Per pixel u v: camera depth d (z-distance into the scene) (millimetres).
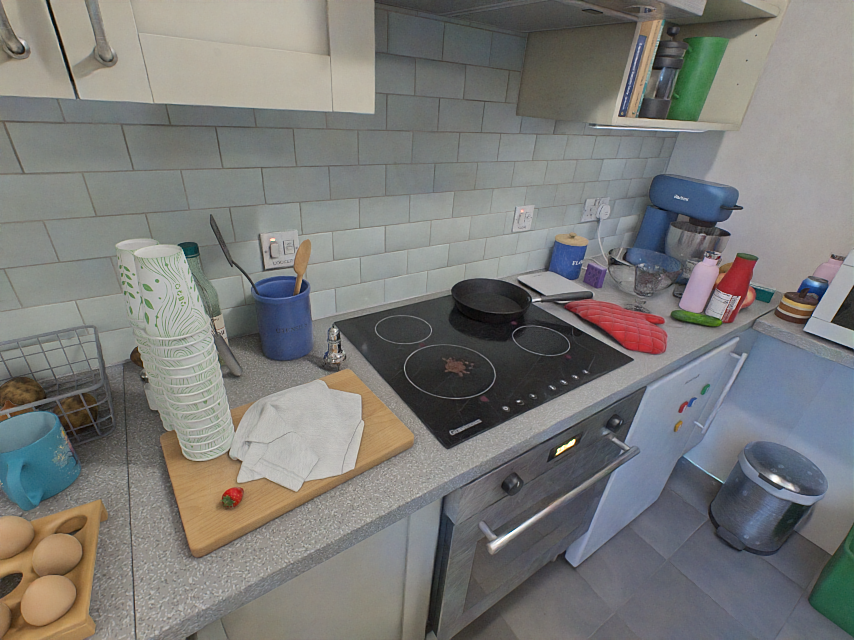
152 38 461
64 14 417
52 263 749
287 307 867
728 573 1497
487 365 958
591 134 1403
